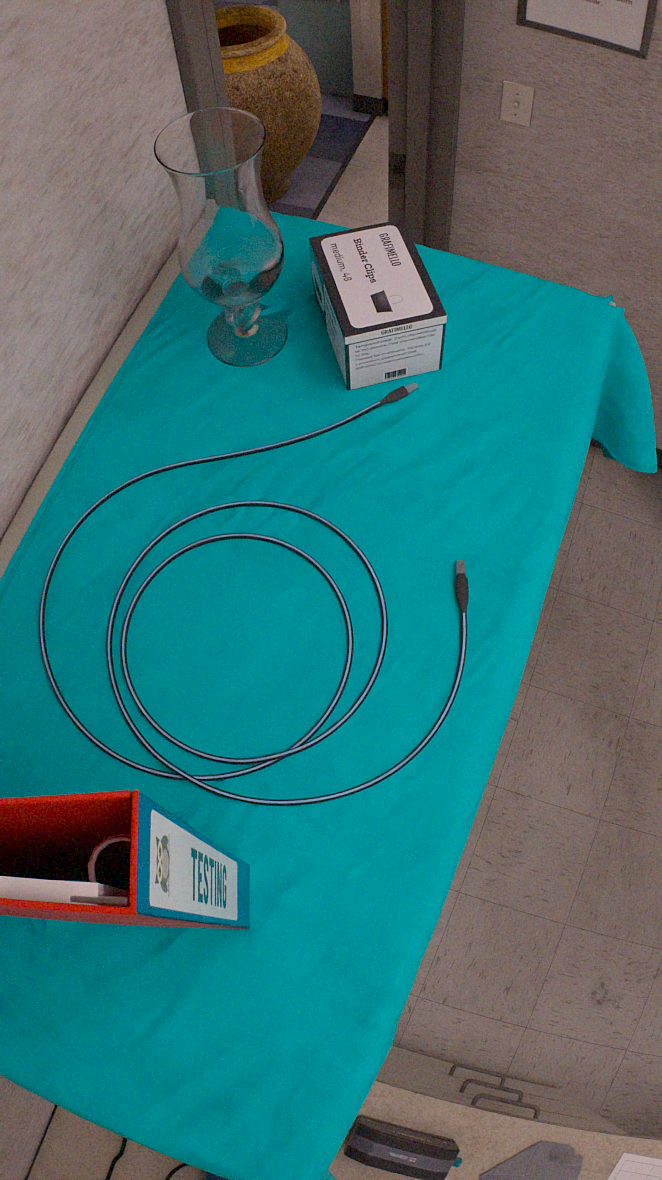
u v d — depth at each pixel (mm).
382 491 667
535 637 2484
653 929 2104
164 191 743
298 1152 464
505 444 678
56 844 385
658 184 1754
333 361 720
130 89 623
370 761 581
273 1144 469
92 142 606
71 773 587
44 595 641
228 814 571
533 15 1483
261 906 543
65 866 473
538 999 2052
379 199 3257
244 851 560
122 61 594
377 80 3314
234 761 581
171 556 648
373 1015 505
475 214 2077
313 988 518
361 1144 1107
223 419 702
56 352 672
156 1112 482
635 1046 1961
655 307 2102
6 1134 1028
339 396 705
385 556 644
